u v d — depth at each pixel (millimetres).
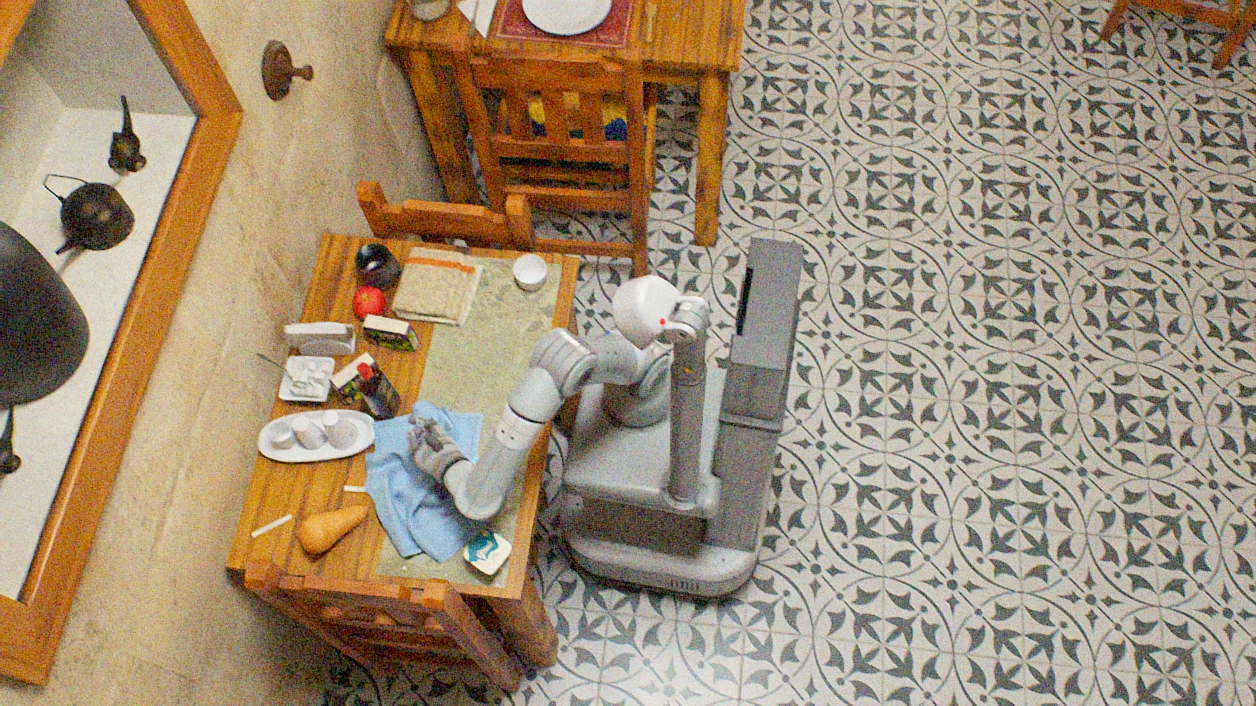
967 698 2378
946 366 2748
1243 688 2370
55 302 1300
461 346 1939
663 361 1804
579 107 2405
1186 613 2450
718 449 1803
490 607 2041
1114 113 3102
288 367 1891
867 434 2668
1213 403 2684
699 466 1919
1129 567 2502
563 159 2369
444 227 2017
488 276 2005
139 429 1501
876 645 2434
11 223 1493
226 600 1835
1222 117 3089
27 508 1304
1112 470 2611
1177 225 2924
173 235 1504
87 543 1357
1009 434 2659
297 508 1807
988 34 3247
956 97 3141
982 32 3251
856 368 2751
